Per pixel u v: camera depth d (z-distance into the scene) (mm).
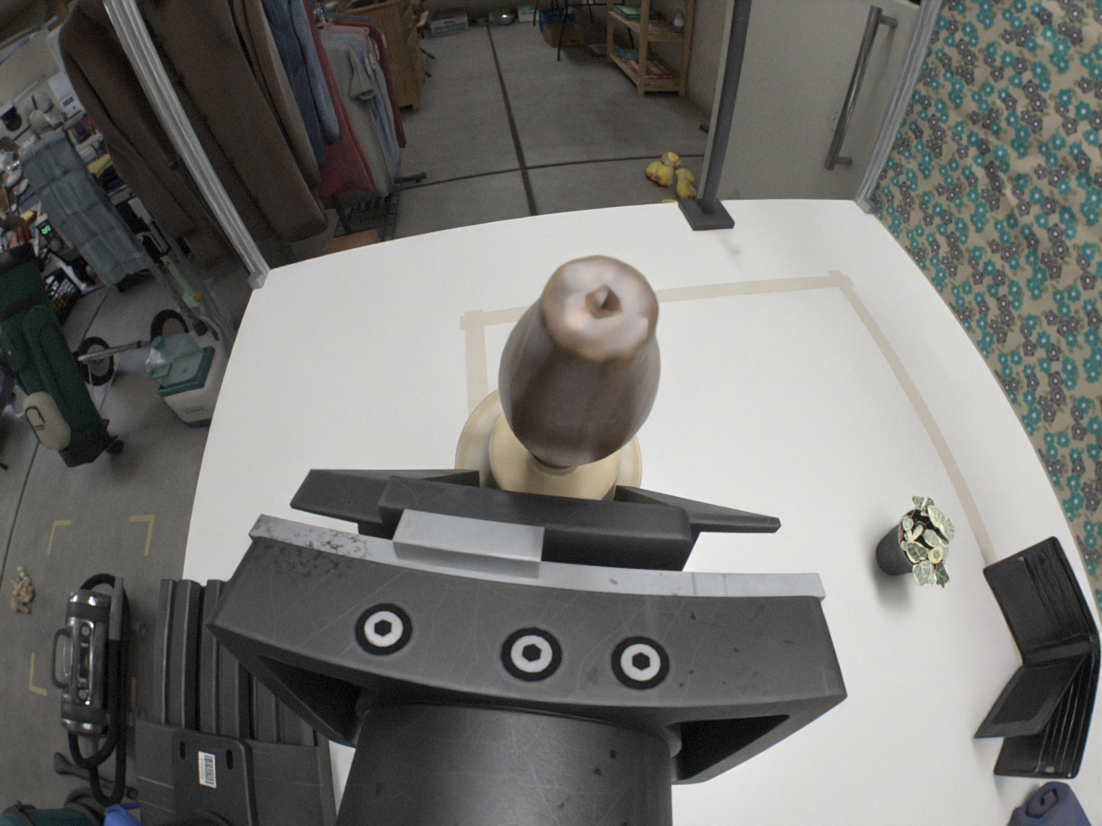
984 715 223
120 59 538
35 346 978
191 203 841
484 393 433
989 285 390
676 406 414
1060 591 205
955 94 349
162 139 731
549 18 3736
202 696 248
